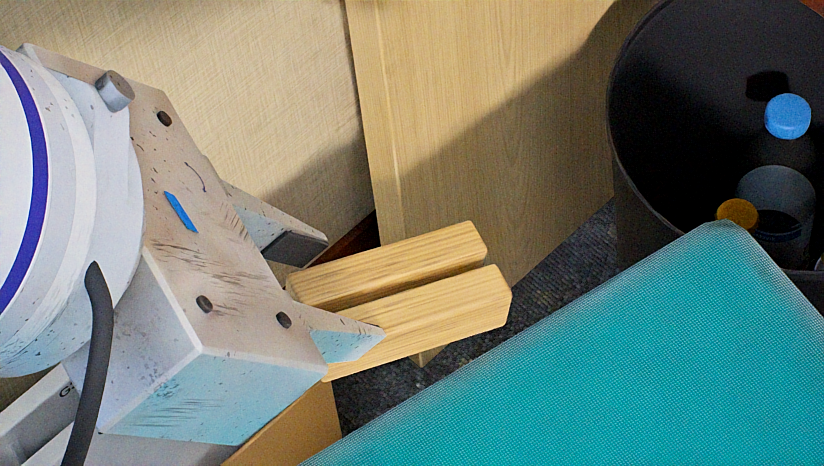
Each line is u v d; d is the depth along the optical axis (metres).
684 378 1.066
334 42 1.408
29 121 0.565
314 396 1.472
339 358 0.788
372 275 0.819
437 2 1.288
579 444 1.051
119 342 0.638
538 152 1.529
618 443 1.050
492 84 1.409
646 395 1.063
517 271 1.635
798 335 1.075
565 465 1.045
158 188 0.678
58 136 0.577
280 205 1.489
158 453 1.397
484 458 1.050
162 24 1.252
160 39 1.260
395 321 0.807
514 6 1.364
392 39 1.275
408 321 0.807
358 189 1.560
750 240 1.113
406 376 1.612
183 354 0.627
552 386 1.069
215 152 1.383
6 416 1.315
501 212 1.545
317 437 1.518
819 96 1.526
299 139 1.452
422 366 1.612
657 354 1.075
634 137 1.478
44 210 0.565
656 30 1.419
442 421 1.062
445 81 1.358
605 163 1.632
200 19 1.278
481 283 0.822
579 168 1.601
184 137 0.725
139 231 0.610
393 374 1.613
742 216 1.390
